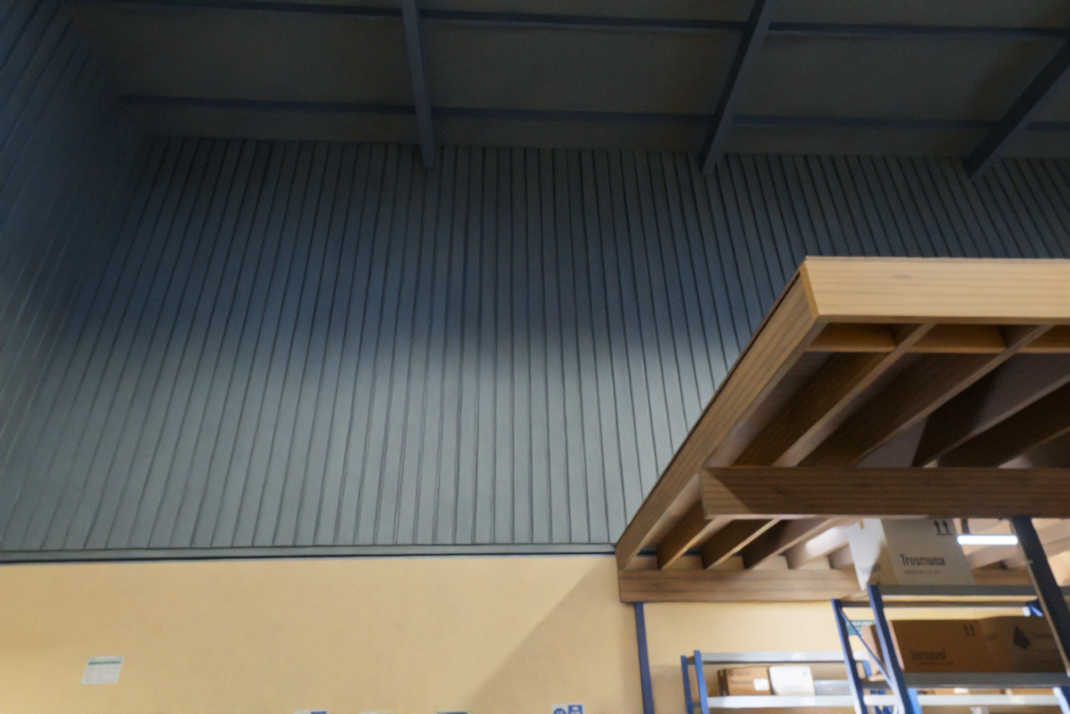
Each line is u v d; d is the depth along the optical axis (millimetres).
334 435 6811
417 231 8212
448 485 6611
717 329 7760
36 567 6032
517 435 6921
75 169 7392
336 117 8556
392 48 7707
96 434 6683
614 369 7382
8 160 6416
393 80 8084
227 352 7223
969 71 8180
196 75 7989
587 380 7294
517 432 6938
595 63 7932
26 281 6650
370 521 6392
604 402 7170
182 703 5561
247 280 7707
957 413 3434
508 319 7637
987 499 3689
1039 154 9417
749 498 3613
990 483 3738
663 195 8743
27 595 5914
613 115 8531
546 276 7975
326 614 5955
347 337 7399
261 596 6002
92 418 6765
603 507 6610
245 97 8270
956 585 3762
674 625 6069
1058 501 3707
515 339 7507
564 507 6564
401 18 7221
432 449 6792
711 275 8120
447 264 7983
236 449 6681
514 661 5846
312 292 7674
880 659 3832
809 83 8259
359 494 6536
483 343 7458
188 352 7197
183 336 7292
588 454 6859
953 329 2611
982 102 8595
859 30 7526
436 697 5676
